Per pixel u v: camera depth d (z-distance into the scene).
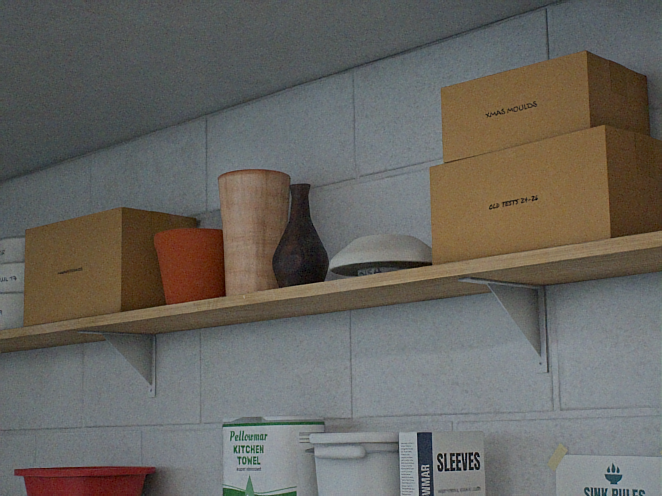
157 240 2.389
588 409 1.870
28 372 3.056
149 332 2.635
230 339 2.499
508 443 1.969
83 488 2.462
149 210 2.749
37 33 2.087
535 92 1.758
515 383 1.971
